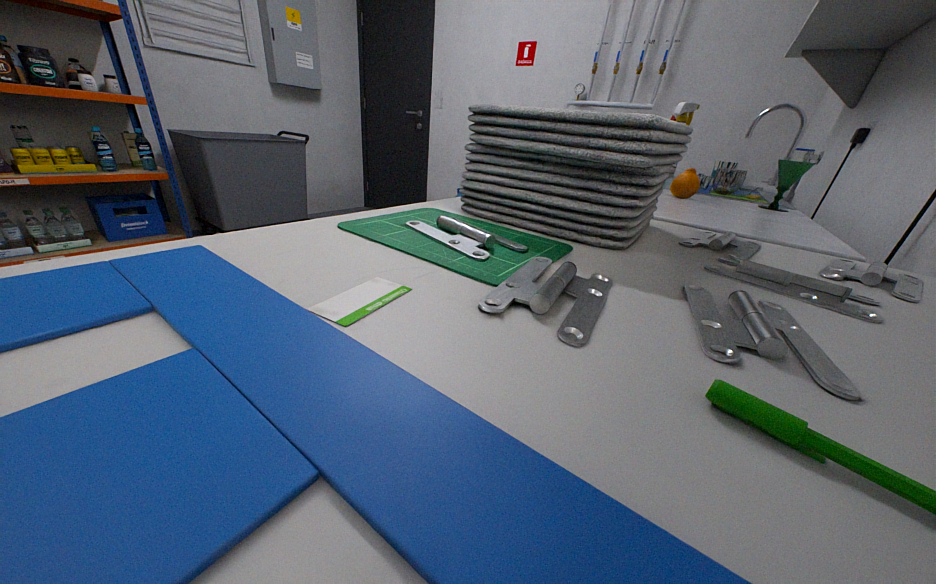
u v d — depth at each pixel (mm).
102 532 96
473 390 170
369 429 137
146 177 2090
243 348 174
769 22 1735
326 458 123
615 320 253
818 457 151
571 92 2371
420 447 131
